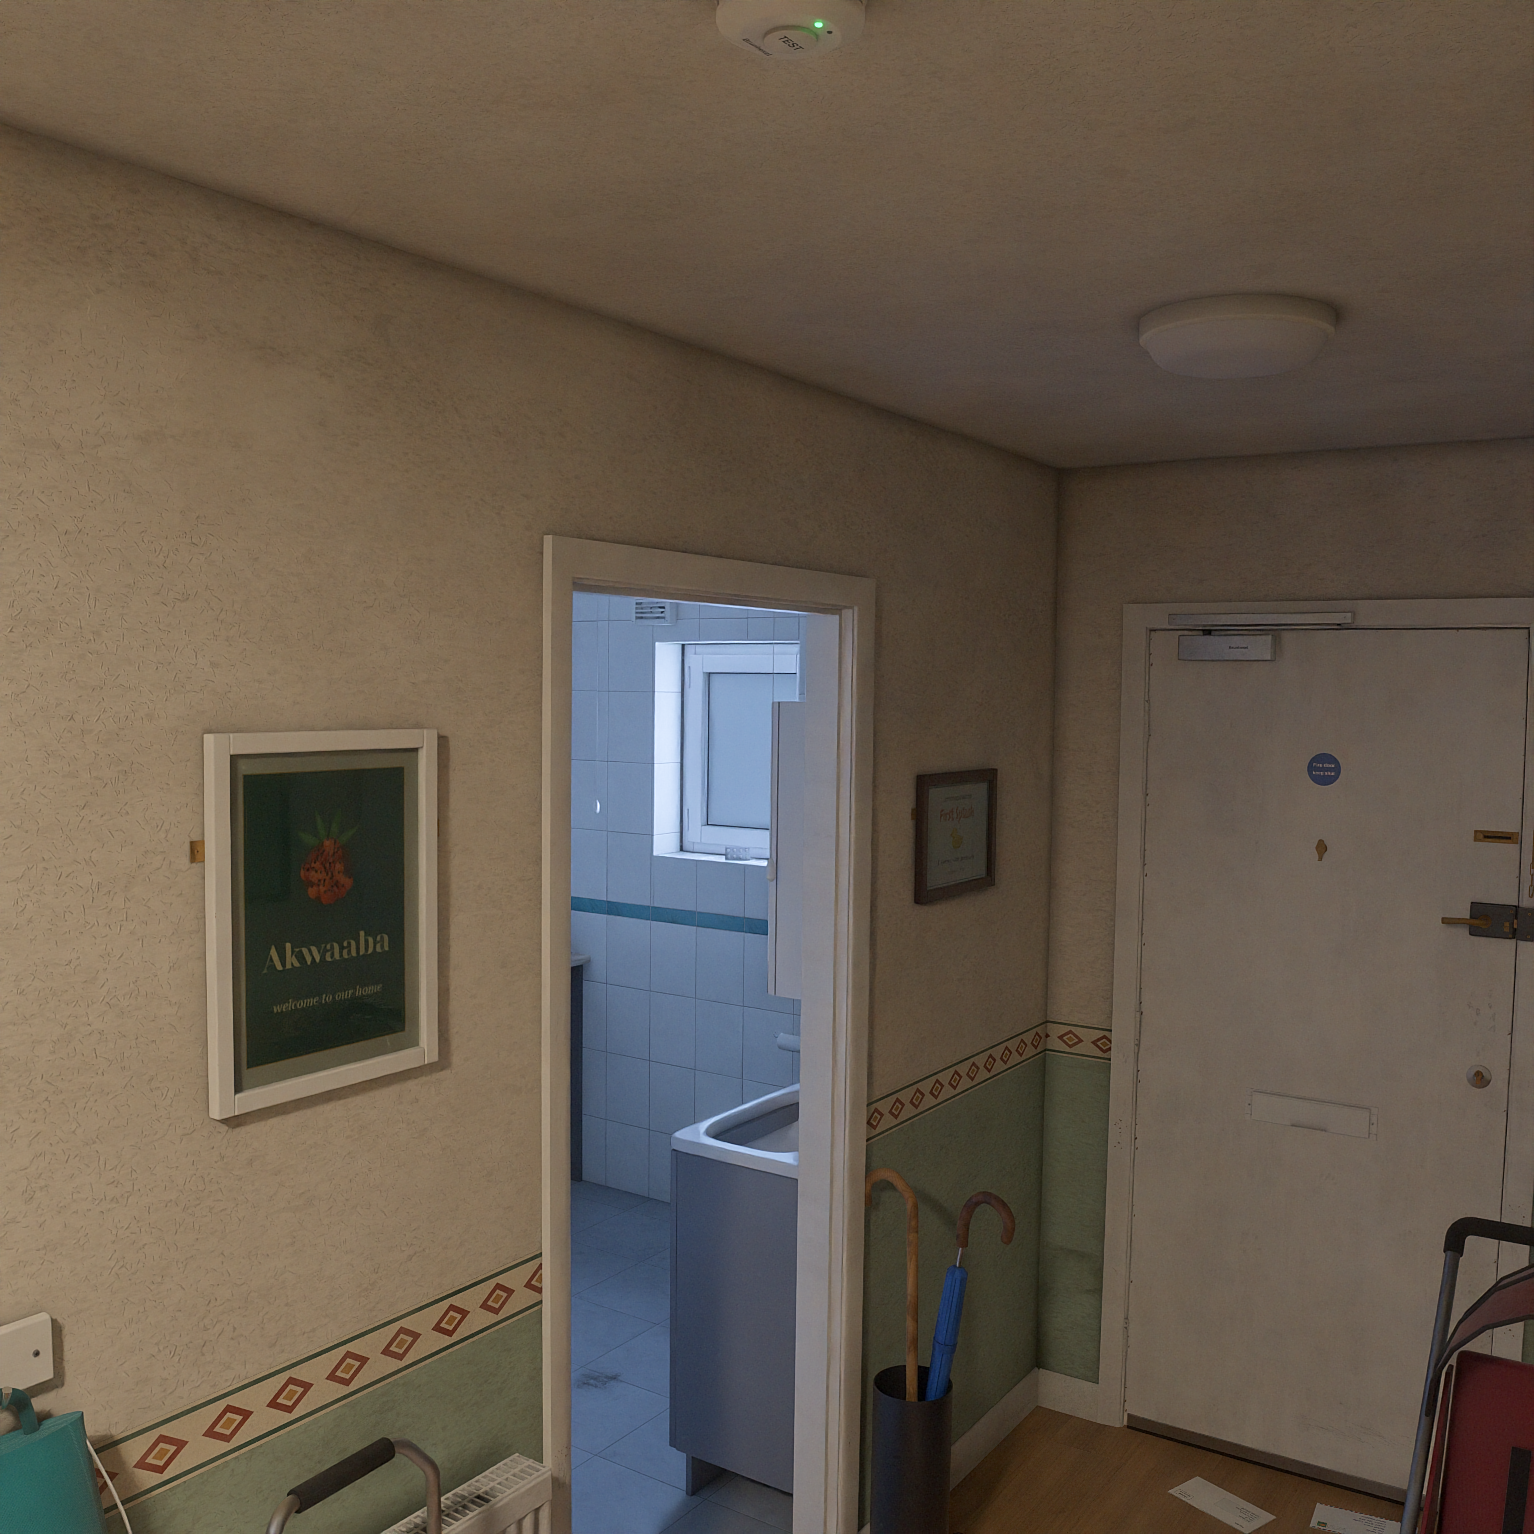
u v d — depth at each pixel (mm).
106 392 1490
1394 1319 3196
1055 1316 3665
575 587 2148
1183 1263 3471
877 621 2854
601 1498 3227
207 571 1602
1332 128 1366
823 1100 2834
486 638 1969
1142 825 3492
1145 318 2081
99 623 1496
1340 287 1913
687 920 5039
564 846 2100
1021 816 3467
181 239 1553
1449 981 3112
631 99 1335
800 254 1822
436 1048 1894
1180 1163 3468
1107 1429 3559
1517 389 2513
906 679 2962
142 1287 1564
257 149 1461
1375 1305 3219
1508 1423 2058
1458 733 3085
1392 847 3170
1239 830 3361
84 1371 1507
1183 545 3410
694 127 1403
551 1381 2113
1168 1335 3497
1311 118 1344
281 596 1687
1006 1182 3488
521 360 2001
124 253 1498
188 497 1578
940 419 2939
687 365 2314
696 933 5020
